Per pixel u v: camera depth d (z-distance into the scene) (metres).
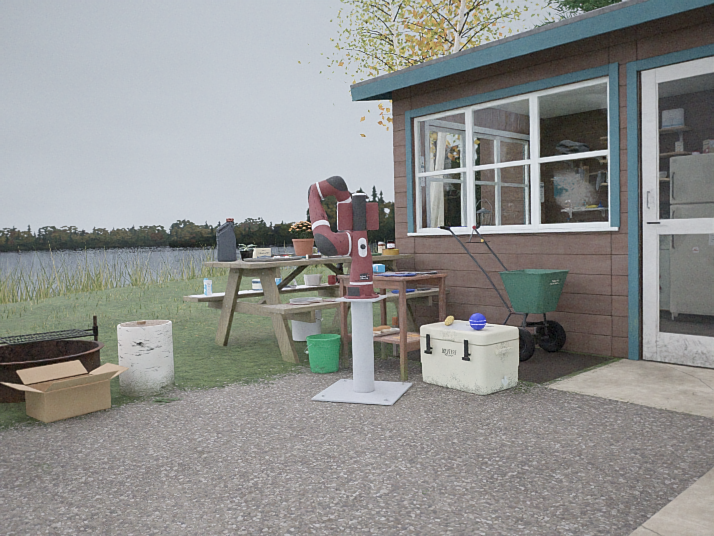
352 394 3.522
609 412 3.081
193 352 5.058
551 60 4.667
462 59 4.913
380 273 4.377
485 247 5.224
